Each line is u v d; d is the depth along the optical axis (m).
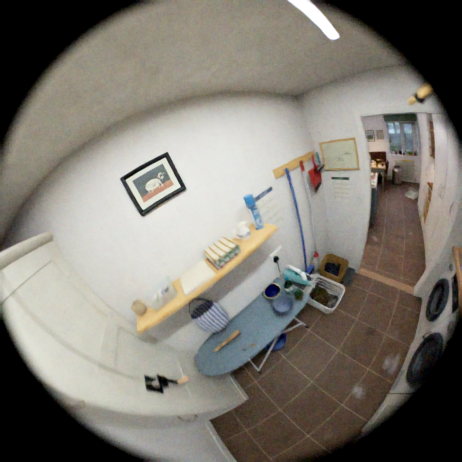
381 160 2.250
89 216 0.421
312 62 0.329
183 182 0.614
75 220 0.381
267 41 0.202
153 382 0.340
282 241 1.117
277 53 0.280
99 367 0.195
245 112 0.699
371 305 0.982
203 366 0.691
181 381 0.411
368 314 0.930
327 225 1.603
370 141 2.483
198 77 0.371
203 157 0.652
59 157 0.242
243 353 0.712
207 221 0.743
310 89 0.734
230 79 0.463
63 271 0.314
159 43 0.122
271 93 0.756
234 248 0.658
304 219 1.242
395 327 0.571
